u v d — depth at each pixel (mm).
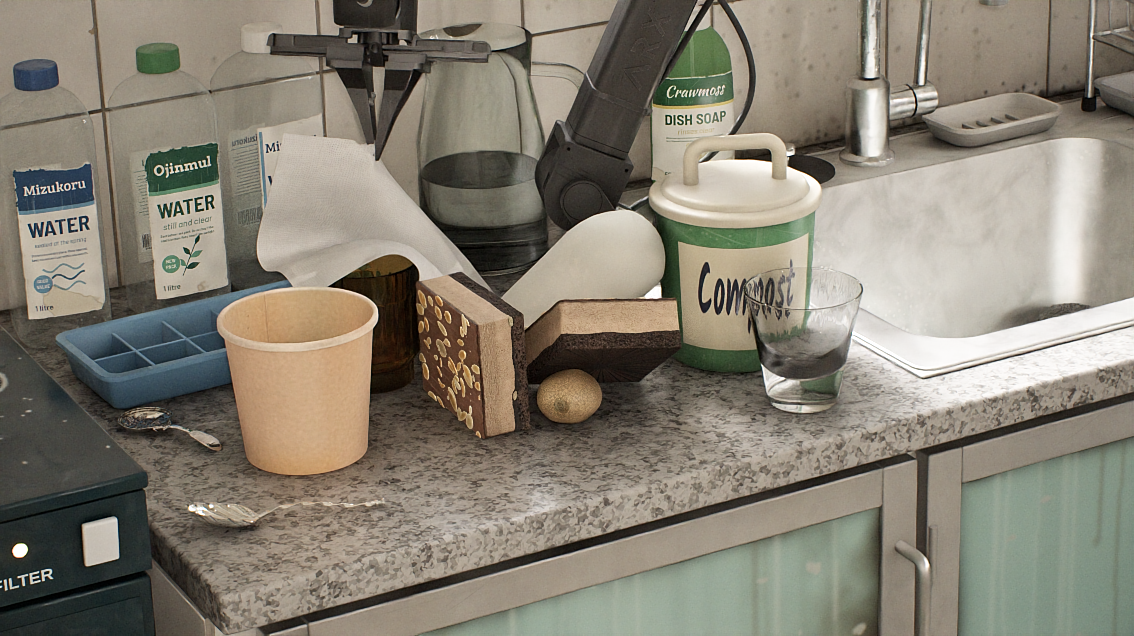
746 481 1986
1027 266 2673
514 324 2007
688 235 2097
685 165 2119
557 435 2031
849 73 2655
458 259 2199
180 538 1887
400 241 2162
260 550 1865
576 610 1973
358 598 1854
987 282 2654
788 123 2638
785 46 2608
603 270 2083
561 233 2447
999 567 2165
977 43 2720
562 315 2000
